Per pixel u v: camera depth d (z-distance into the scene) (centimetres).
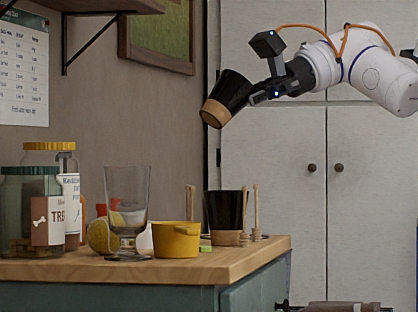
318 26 380.8
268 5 383.8
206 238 238.7
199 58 387.2
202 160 391.3
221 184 387.1
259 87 250.0
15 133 223.6
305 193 382.0
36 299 189.6
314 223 381.5
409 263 375.8
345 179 379.5
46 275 188.5
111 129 287.2
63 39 250.0
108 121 284.7
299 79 244.5
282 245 238.4
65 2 232.5
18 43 224.3
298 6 382.0
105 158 282.2
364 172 378.4
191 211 222.3
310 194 381.7
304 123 381.9
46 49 240.1
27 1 229.7
